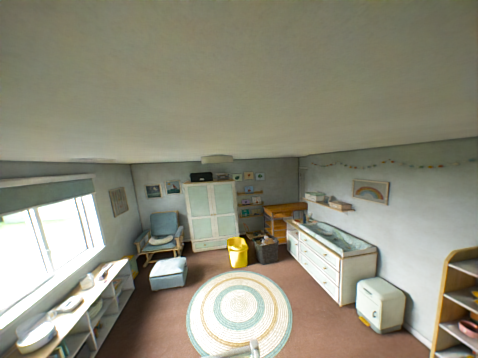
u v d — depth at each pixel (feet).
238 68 0.603
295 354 4.601
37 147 2.216
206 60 0.548
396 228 5.125
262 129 1.715
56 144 2.049
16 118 1.031
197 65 0.573
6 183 3.750
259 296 6.646
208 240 10.197
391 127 1.943
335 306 6.049
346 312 5.792
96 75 0.606
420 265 4.621
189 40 0.458
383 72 0.679
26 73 0.574
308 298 6.456
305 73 0.658
